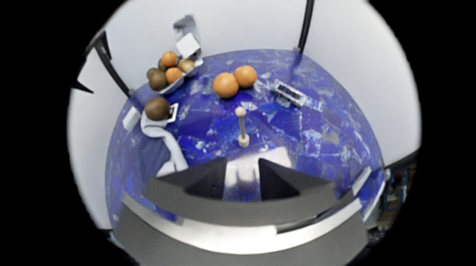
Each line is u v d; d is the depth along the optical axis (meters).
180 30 0.255
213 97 0.282
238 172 0.181
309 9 0.208
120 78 0.260
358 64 0.187
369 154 0.159
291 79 0.325
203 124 0.236
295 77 0.335
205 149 0.205
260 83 0.308
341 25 0.138
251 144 0.208
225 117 0.244
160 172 0.155
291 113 0.245
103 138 0.161
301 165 0.180
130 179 0.148
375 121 0.182
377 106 0.157
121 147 0.199
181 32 0.266
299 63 0.414
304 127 0.224
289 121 0.233
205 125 0.234
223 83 0.220
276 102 0.265
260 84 0.306
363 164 0.150
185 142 0.213
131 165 0.171
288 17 0.310
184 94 0.301
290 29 0.388
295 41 0.470
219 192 0.073
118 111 0.299
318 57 0.419
